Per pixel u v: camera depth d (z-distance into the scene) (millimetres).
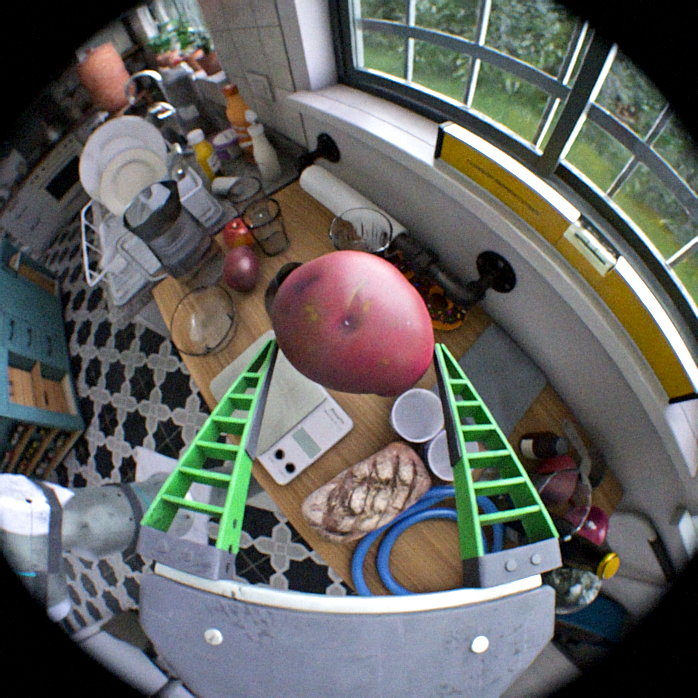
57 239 2100
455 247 419
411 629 55
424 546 359
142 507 367
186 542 73
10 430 793
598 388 310
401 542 364
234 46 370
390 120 322
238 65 431
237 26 302
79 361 1534
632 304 183
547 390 412
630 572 385
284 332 127
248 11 250
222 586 67
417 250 376
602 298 216
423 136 305
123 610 962
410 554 356
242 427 116
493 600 62
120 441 1337
